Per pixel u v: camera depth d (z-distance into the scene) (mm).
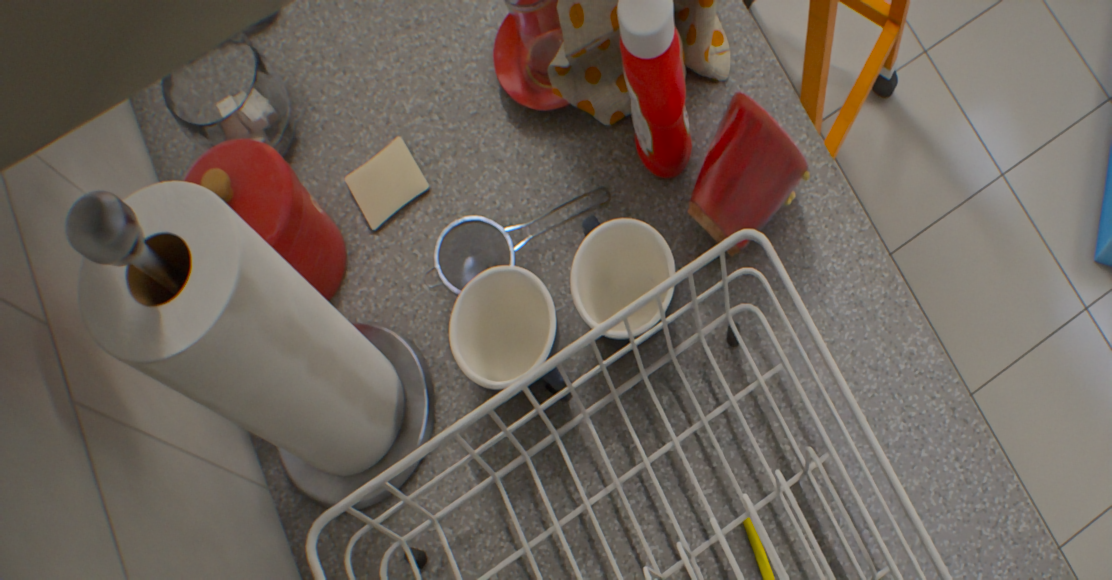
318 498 646
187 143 732
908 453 663
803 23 1833
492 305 660
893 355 682
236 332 452
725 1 762
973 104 1783
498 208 715
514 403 675
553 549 647
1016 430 1615
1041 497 1584
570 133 732
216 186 587
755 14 1839
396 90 743
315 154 729
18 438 411
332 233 681
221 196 591
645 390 676
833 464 661
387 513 580
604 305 681
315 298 534
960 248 1705
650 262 673
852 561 620
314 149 730
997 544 645
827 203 714
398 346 673
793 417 670
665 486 658
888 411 671
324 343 534
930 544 525
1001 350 1653
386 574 621
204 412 612
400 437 655
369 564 645
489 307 660
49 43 93
